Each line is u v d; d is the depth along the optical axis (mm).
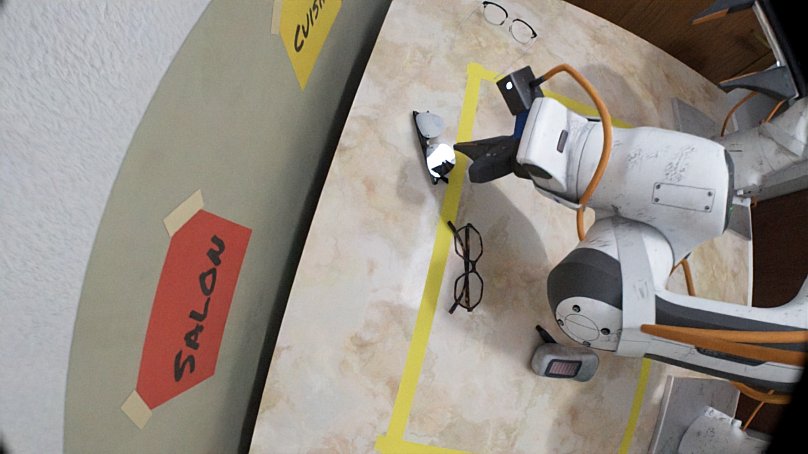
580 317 206
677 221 176
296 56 359
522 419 390
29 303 99
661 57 557
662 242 206
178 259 232
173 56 169
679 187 165
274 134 366
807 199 484
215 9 189
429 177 465
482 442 382
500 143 336
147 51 146
